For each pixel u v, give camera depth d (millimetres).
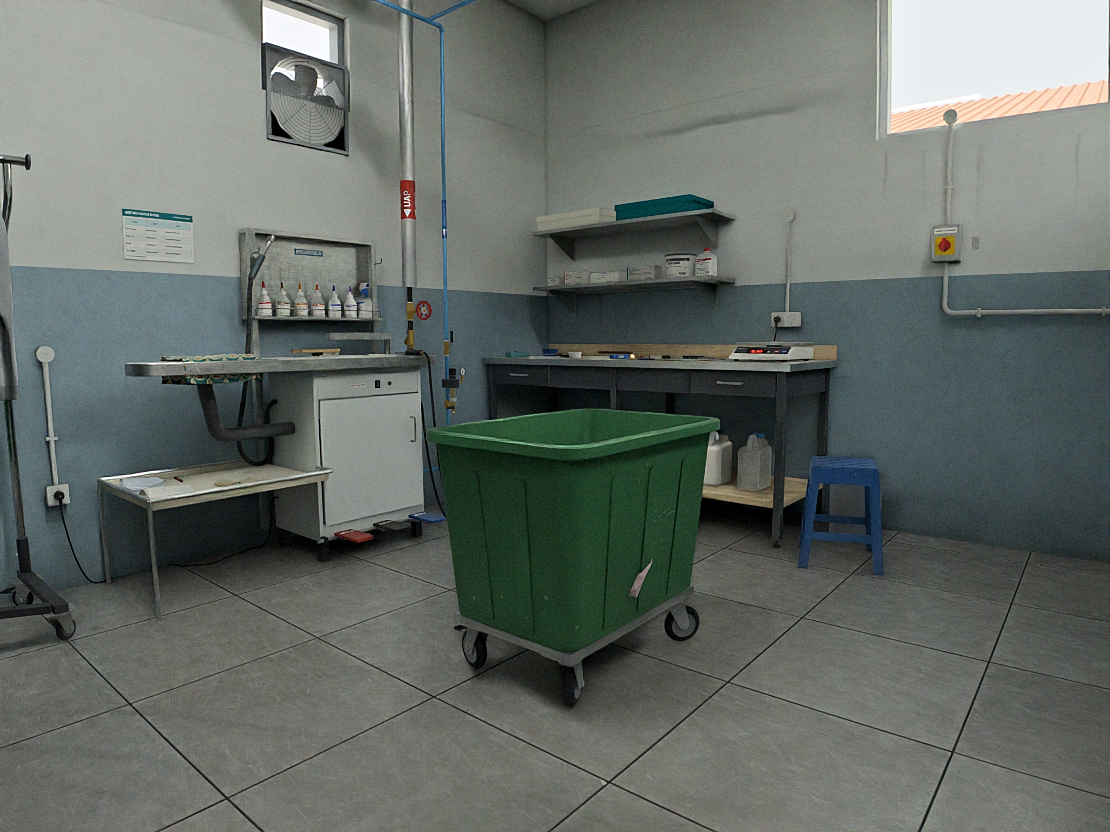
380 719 1797
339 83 3517
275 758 1615
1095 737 1628
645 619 2032
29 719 1744
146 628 2354
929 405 3373
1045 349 3029
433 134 4017
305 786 1511
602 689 1956
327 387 3044
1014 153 3029
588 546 1742
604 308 4590
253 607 2562
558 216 4395
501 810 1438
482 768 1587
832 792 1475
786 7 3626
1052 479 3055
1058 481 3040
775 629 2348
